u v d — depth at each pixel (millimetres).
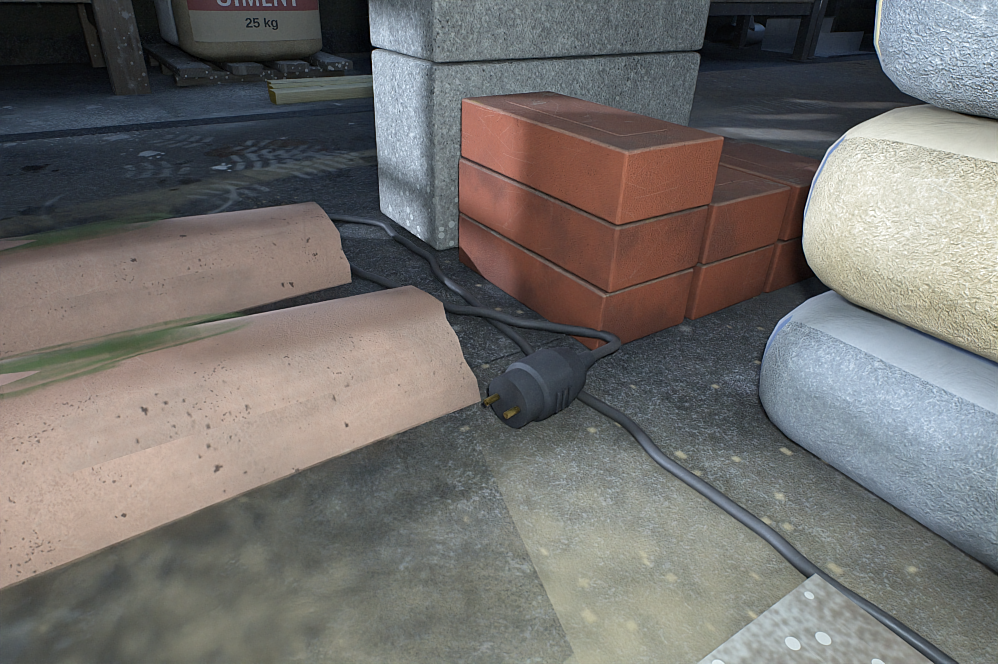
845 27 3713
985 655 301
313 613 307
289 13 1575
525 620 309
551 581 329
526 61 665
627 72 741
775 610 305
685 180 488
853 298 353
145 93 1430
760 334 565
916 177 302
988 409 313
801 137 1228
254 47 1563
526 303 592
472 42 616
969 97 281
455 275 651
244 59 1580
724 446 429
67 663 281
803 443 405
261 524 354
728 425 449
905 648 290
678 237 516
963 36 264
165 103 1349
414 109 661
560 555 344
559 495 383
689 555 347
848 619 302
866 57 2650
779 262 623
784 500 386
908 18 280
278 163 985
